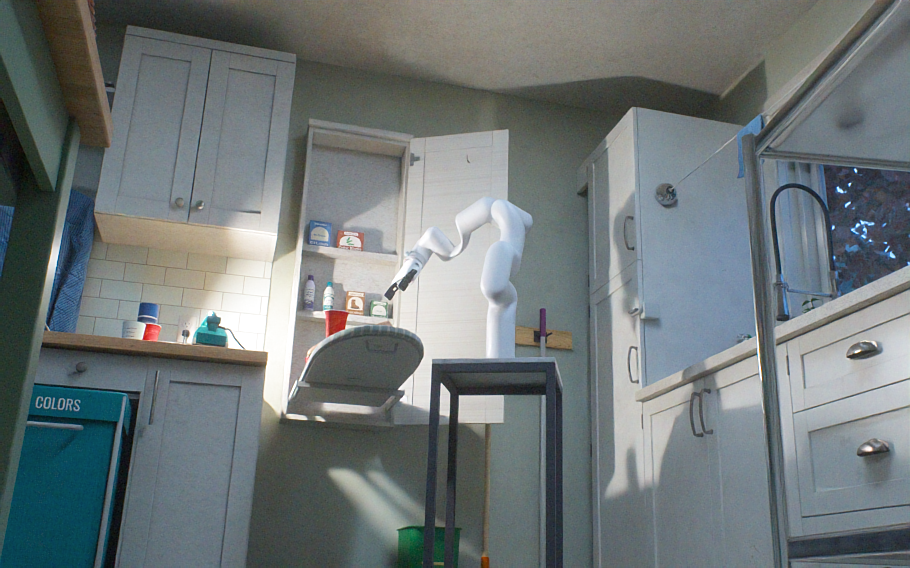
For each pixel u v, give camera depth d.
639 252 3.494
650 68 4.042
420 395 3.505
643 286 3.451
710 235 3.605
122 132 3.387
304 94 4.005
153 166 3.388
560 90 4.239
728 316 3.512
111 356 2.857
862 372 2.161
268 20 3.788
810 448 2.326
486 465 3.632
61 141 1.348
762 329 1.103
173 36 3.564
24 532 2.440
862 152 1.175
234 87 3.574
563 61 4.010
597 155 4.016
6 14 0.998
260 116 3.566
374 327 2.594
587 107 4.378
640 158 3.628
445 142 3.840
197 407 2.887
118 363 2.856
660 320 3.425
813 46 3.554
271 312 3.666
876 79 1.013
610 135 3.893
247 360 2.925
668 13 3.661
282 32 3.867
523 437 3.790
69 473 2.516
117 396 2.603
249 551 3.368
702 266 3.550
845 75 1.007
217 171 3.449
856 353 2.187
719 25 3.726
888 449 2.044
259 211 3.445
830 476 2.243
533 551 3.654
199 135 3.467
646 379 3.334
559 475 2.956
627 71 4.070
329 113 4.009
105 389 2.830
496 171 3.733
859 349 2.141
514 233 3.047
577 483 3.792
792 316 3.416
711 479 2.771
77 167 3.635
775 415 1.067
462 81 4.191
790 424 2.414
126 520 2.725
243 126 3.534
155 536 2.740
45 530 2.456
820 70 1.015
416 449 3.654
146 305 3.185
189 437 2.853
